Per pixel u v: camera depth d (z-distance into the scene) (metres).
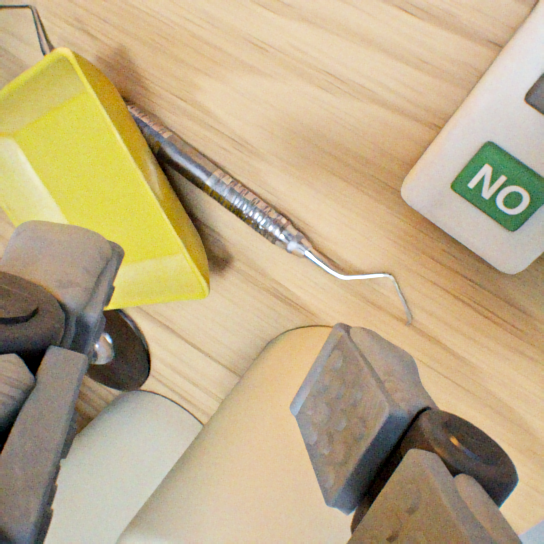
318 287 0.191
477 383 0.181
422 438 0.063
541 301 0.158
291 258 0.190
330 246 0.181
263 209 0.178
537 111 0.122
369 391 0.070
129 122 0.169
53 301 0.052
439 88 0.142
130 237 0.209
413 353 0.187
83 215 0.217
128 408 0.258
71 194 0.213
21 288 0.050
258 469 0.143
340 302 0.190
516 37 0.119
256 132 0.173
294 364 0.180
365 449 0.068
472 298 0.167
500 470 0.061
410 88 0.146
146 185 0.164
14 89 0.170
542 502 0.193
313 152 0.167
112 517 0.215
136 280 0.212
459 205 0.140
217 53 0.166
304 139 0.167
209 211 0.197
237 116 0.173
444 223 0.145
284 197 0.180
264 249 0.194
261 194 0.183
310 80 0.157
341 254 0.180
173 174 0.196
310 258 0.178
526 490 0.193
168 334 0.241
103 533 0.210
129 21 0.174
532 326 0.163
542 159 0.126
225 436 0.157
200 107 0.177
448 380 0.186
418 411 0.068
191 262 0.175
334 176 0.168
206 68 0.170
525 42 0.117
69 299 0.054
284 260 0.192
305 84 0.158
